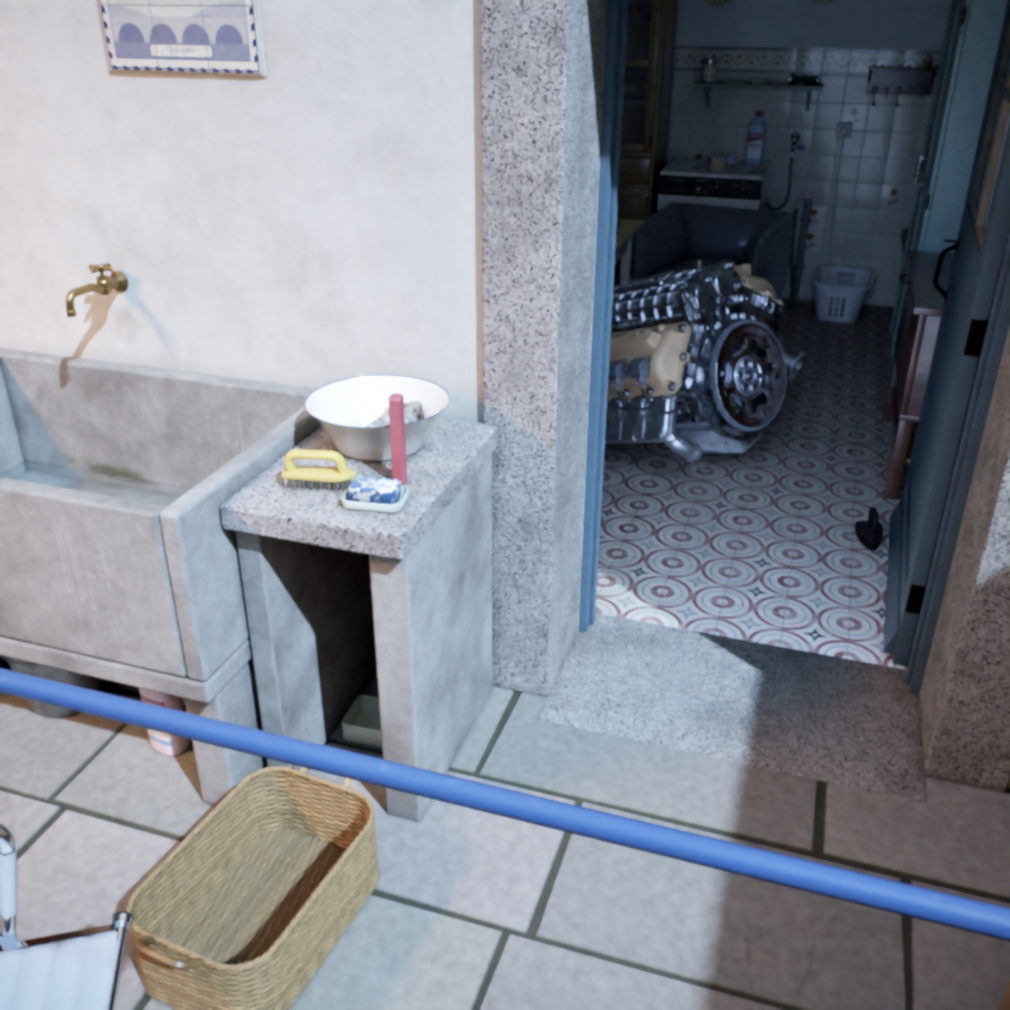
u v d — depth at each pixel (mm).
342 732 2703
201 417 2736
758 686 2883
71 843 2349
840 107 5963
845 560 3530
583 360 2635
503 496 2589
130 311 2728
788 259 5480
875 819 2424
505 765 2589
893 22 5693
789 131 6108
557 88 2102
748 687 2878
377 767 190
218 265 2576
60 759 2605
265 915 2161
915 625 2899
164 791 2502
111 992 1460
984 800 2482
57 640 2274
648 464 4241
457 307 2415
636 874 2271
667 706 2801
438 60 2172
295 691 2447
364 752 2632
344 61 2238
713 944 2105
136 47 2370
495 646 2817
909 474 3588
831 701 2823
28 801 2469
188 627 2118
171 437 2801
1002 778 2490
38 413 2921
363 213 2385
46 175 2621
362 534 2025
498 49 2105
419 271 2405
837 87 5922
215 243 2550
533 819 181
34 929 2134
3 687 214
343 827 2301
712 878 2262
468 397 2514
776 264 5214
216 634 2193
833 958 2076
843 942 2111
